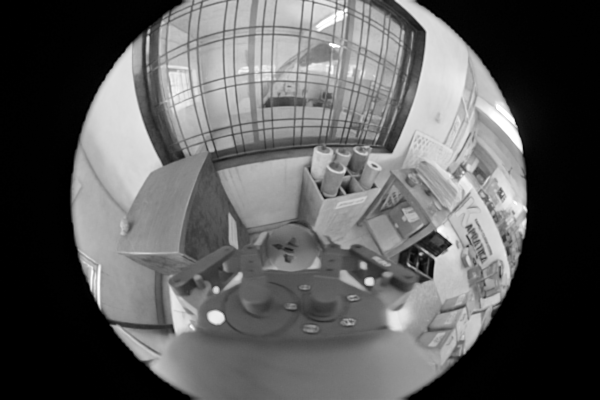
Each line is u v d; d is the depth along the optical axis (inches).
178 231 9.19
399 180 28.90
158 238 8.02
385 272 2.05
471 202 33.51
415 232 45.52
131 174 12.76
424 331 14.92
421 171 30.17
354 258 3.32
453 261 34.40
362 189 26.93
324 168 26.69
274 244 4.76
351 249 3.43
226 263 3.11
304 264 4.28
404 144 35.22
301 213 42.70
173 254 7.88
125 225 6.28
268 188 33.90
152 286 19.11
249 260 2.54
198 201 14.69
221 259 2.76
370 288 2.45
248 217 40.88
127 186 13.31
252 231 47.81
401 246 30.52
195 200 13.88
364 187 28.15
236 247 27.36
